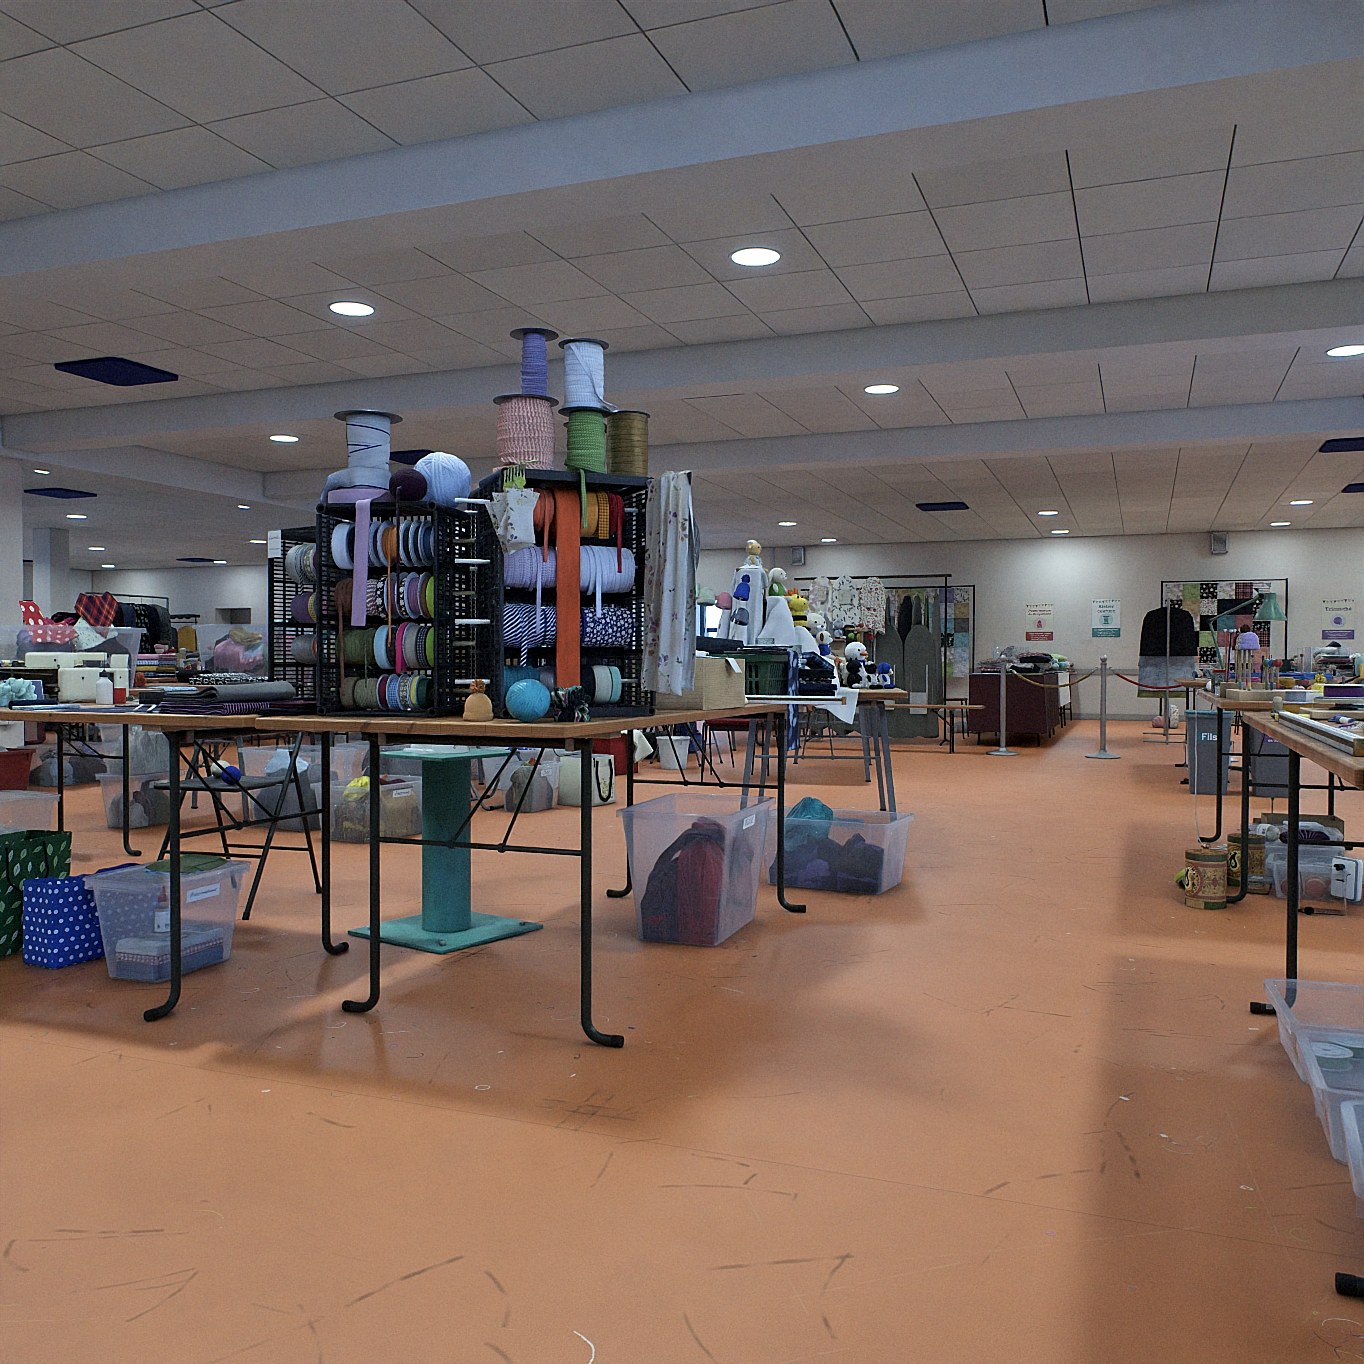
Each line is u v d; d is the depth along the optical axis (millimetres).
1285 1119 2297
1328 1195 1969
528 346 2783
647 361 7531
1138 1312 1613
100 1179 2017
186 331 7145
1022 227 5402
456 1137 2199
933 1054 2673
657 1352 1516
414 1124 2261
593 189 4359
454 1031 2830
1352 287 6088
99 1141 2177
